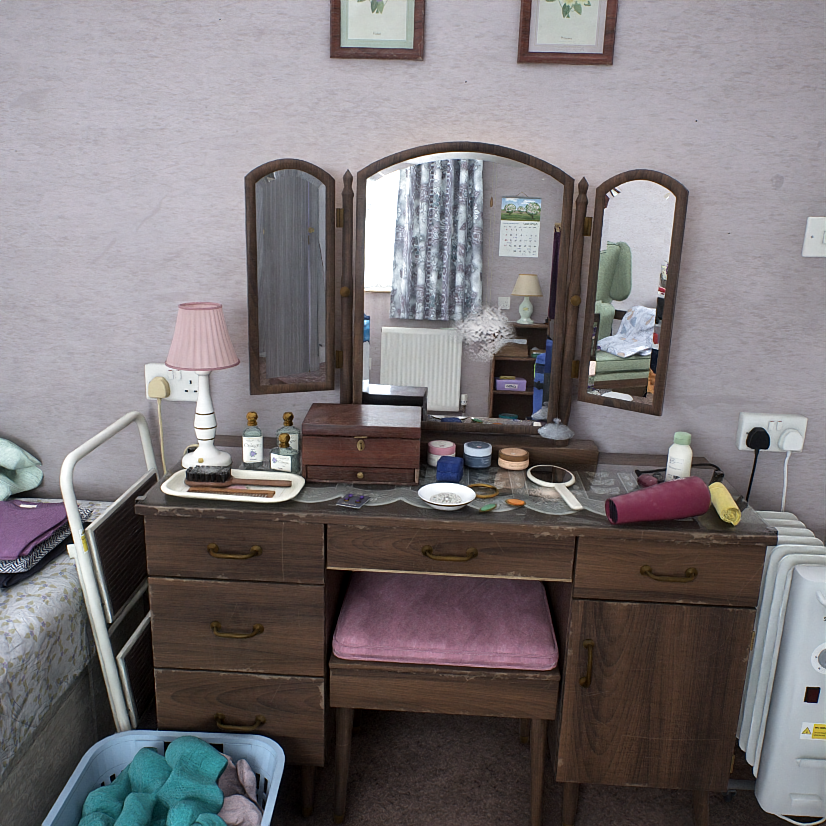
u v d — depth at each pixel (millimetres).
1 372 1937
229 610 1562
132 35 1716
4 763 1348
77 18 1713
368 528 1500
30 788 1497
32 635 1430
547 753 1947
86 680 1717
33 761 1503
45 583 1555
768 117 1696
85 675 1713
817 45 1654
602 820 1745
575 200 1761
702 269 1787
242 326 1876
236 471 1631
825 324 1806
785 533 1791
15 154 1796
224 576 1542
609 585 1506
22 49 1735
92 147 1783
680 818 1758
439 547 1503
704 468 1801
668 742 1591
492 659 1575
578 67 1688
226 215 1809
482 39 1683
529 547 1493
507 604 1732
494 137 1734
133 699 1682
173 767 1464
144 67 1733
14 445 1920
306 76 1721
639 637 1532
